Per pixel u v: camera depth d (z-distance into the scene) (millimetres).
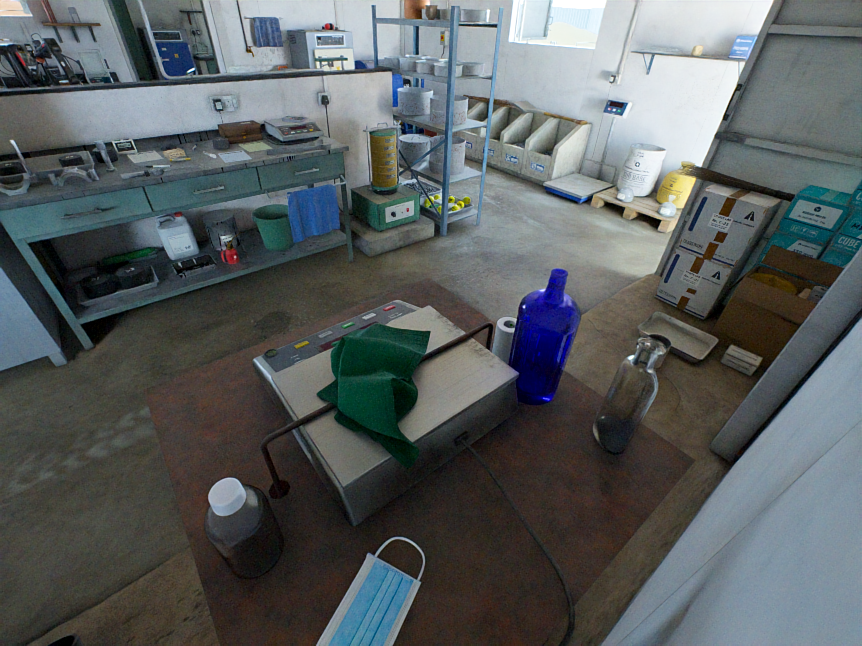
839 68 1916
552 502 519
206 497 514
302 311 2599
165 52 6549
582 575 452
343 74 2998
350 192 3524
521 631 409
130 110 2353
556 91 4645
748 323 2102
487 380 553
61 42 4175
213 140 2460
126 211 2047
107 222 2038
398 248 3319
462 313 841
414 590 435
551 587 442
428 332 627
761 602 263
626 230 3695
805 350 1319
